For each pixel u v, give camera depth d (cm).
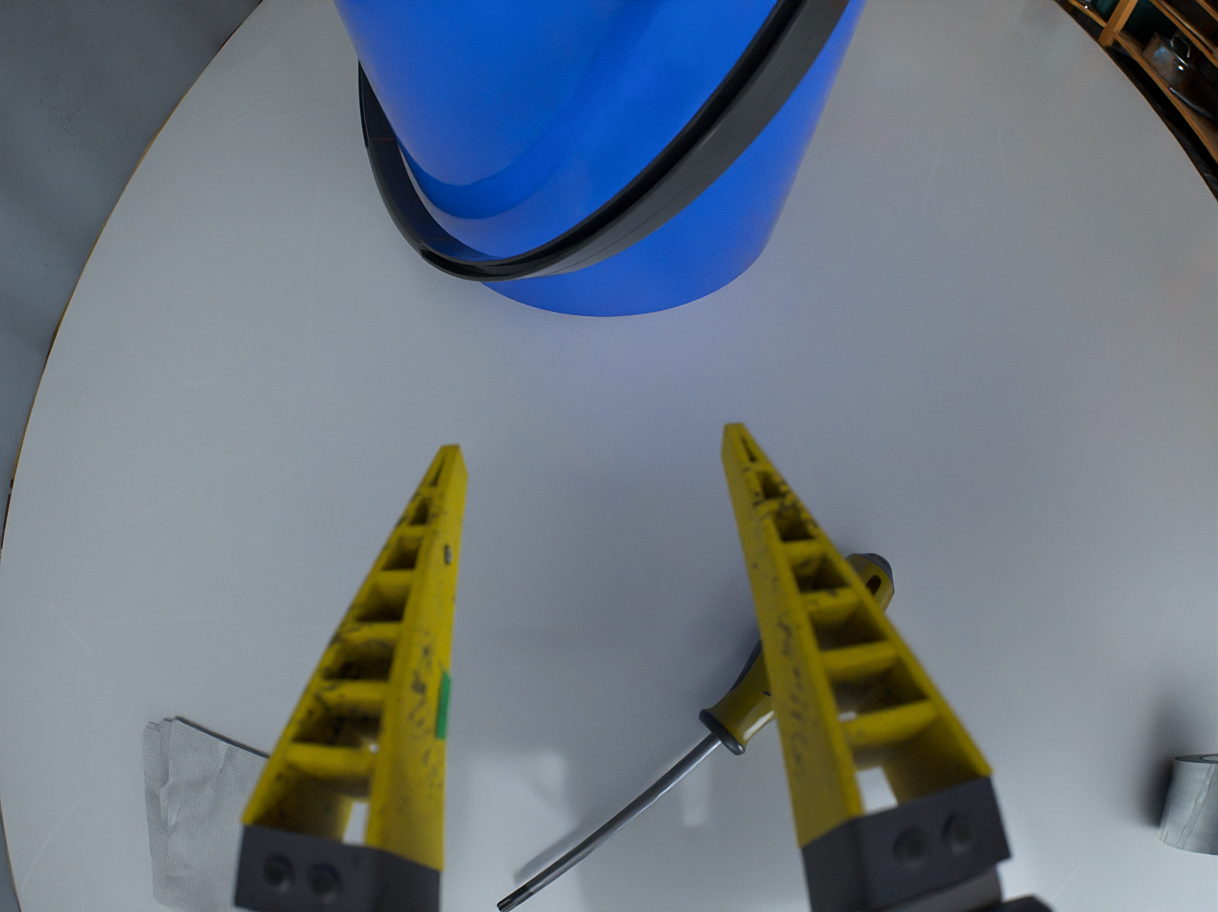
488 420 27.4
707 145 11.9
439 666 8.7
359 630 7.8
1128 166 36.7
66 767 20.7
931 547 25.1
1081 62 44.6
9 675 22.2
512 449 26.9
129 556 25.2
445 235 24.2
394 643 7.8
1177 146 40.5
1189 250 33.3
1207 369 28.8
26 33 17.0
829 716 6.3
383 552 9.0
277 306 30.1
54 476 26.9
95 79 27.7
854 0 13.7
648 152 17.9
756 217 24.5
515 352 28.6
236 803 20.8
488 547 25.5
